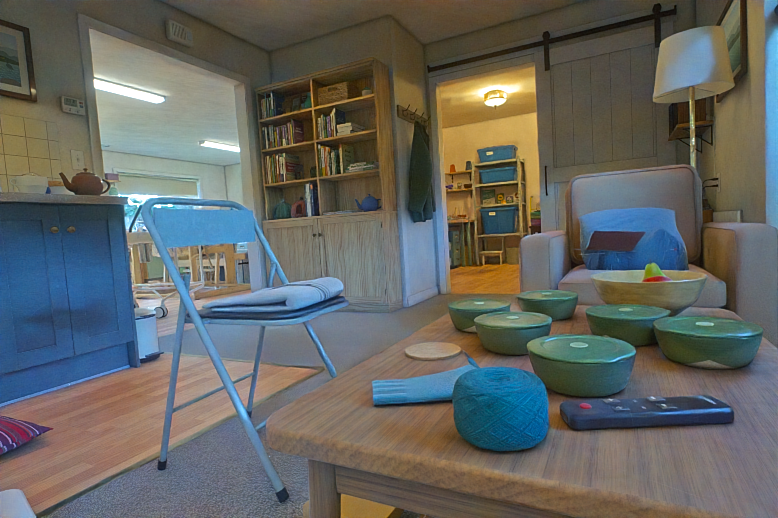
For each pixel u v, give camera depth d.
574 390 0.546
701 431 0.449
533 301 0.981
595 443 0.438
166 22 3.244
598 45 3.571
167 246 1.248
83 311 2.188
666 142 3.421
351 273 3.672
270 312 1.177
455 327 0.986
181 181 9.400
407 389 0.581
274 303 1.218
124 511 1.108
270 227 4.013
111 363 2.365
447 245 4.449
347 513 0.974
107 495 1.185
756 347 0.607
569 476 0.385
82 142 2.731
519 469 0.401
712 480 0.366
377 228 3.518
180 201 1.332
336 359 2.342
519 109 6.946
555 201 3.831
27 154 2.468
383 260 3.519
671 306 0.875
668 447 0.422
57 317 2.086
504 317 0.799
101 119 6.071
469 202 7.804
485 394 0.429
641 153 3.512
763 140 1.875
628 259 1.761
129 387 2.091
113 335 2.314
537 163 7.236
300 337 2.909
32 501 1.179
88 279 2.220
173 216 1.274
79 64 2.727
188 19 3.436
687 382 0.581
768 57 1.824
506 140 7.426
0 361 1.891
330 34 3.917
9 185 2.391
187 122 6.491
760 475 0.369
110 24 2.901
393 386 0.592
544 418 0.434
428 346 0.818
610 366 0.528
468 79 4.205
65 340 2.114
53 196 2.049
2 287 1.904
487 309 0.892
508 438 0.421
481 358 0.743
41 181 2.046
